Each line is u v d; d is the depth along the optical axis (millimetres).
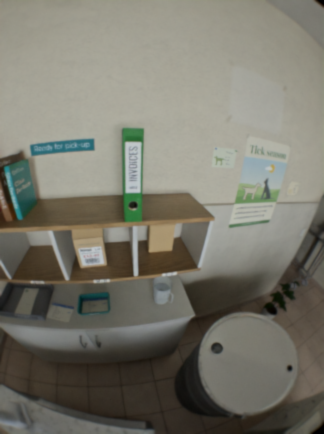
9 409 237
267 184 931
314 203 1169
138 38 453
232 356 634
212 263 1170
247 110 684
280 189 979
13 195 474
